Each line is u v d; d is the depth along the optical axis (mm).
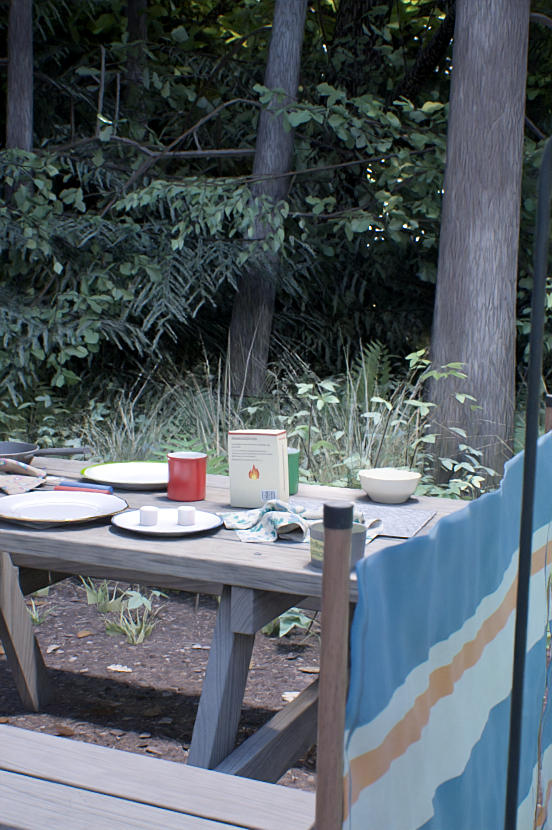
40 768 1676
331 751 887
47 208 6308
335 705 882
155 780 1645
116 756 1724
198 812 1551
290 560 1798
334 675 879
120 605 3968
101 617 3665
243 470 2186
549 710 1875
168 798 1590
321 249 8107
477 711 1335
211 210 5339
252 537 1946
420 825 1127
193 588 2764
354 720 916
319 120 5465
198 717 1799
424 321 10408
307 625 3559
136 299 6051
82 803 1568
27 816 1527
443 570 1116
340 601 872
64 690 3196
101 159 6303
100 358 7619
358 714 918
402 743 1041
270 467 2162
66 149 7267
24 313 5973
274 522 1936
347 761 917
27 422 6645
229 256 5856
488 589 1332
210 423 6321
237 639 1835
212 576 1797
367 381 7564
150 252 6193
